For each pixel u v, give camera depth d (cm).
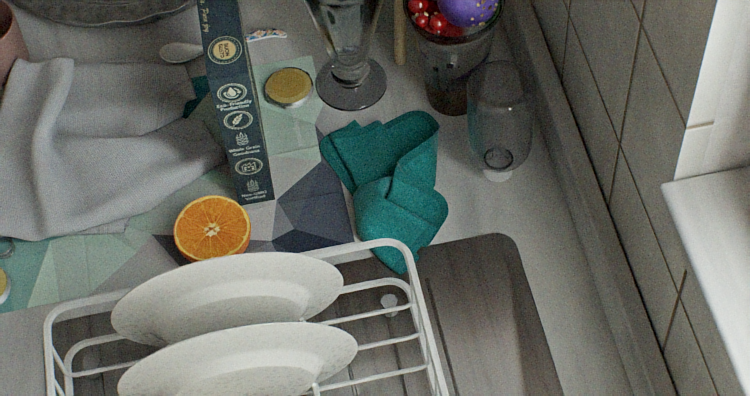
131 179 121.9
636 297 108.9
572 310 115.3
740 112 88.7
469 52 118.3
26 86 130.2
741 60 83.7
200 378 94.8
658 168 97.3
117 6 138.4
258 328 92.5
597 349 113.0
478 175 124.1
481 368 112.3
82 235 122.3
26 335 116.6
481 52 119.5
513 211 121.5
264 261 96.9
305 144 127.0
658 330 106.5
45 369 104.4
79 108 129.7
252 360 94.6
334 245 120.3
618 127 106.2
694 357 97.8
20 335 116.6
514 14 127.9
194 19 137.2
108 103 129.7
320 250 120.2
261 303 99.8
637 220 106.1
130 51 135.1
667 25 88.5
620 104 104.2
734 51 82.7
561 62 121.6
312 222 121.8
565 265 118.0
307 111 129.4
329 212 122.4
